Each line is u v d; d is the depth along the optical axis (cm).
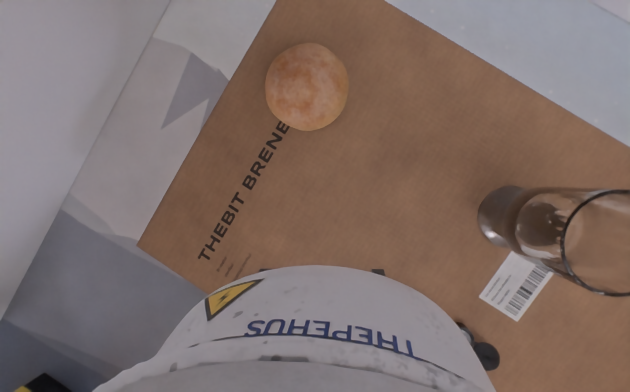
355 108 41.1
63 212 46.6
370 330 6.3
